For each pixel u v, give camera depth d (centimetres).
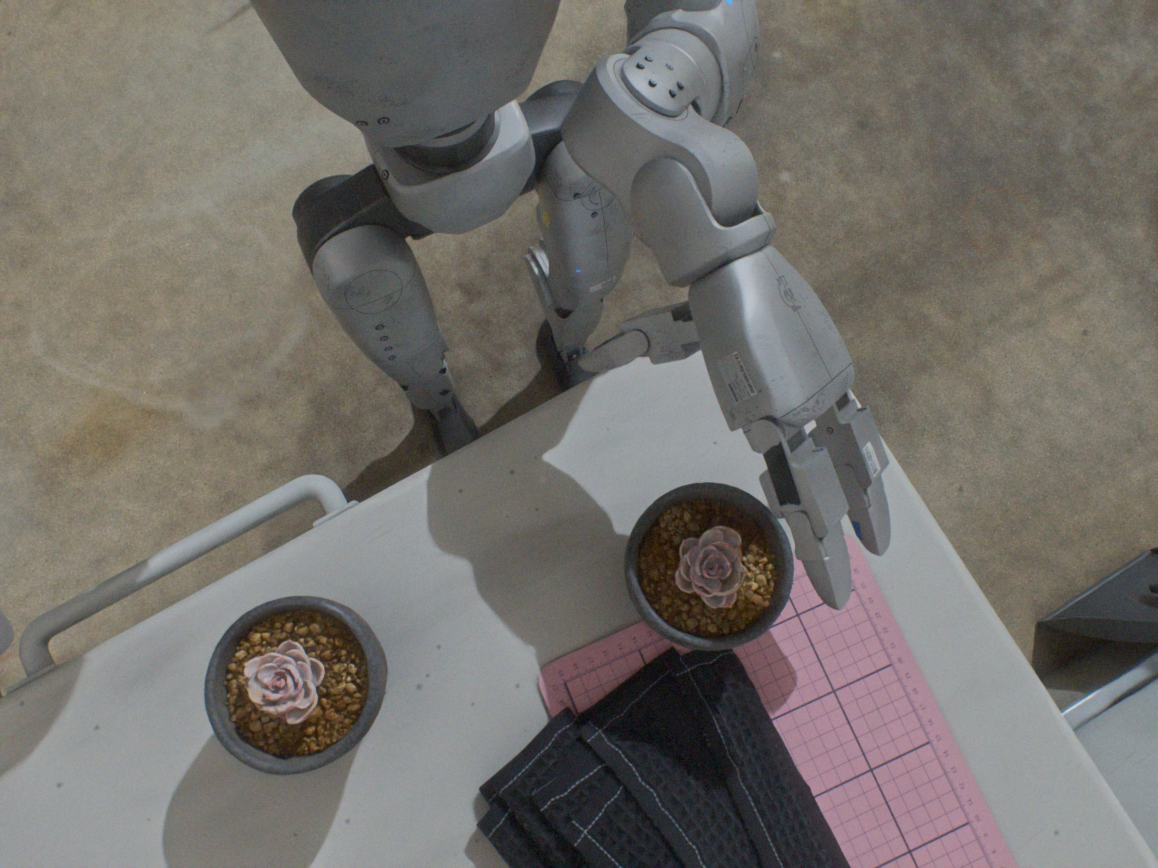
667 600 44.5
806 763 49.9
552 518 52.9
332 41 47.4
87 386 143.5
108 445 141.5
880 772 49.9
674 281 39.9
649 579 45.5
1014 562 139.9
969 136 155.8
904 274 150.0
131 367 144.3
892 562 52.7
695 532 46.1
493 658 51.1
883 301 148.9
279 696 41.5
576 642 51.4
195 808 49.1
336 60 49.2
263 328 146.1
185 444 141.7
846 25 160.1
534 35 55.5
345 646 44.6
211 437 142.1
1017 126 156.3
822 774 49.8
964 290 149.6
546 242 90.4
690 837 45.2
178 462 141.1
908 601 52.2
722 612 44.6
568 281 92.7
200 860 48.6
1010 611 138.3
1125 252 151.5
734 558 43.4
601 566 52.4
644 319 43.5
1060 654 137.0
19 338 145.0
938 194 153.3
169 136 153.2
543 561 52.4
